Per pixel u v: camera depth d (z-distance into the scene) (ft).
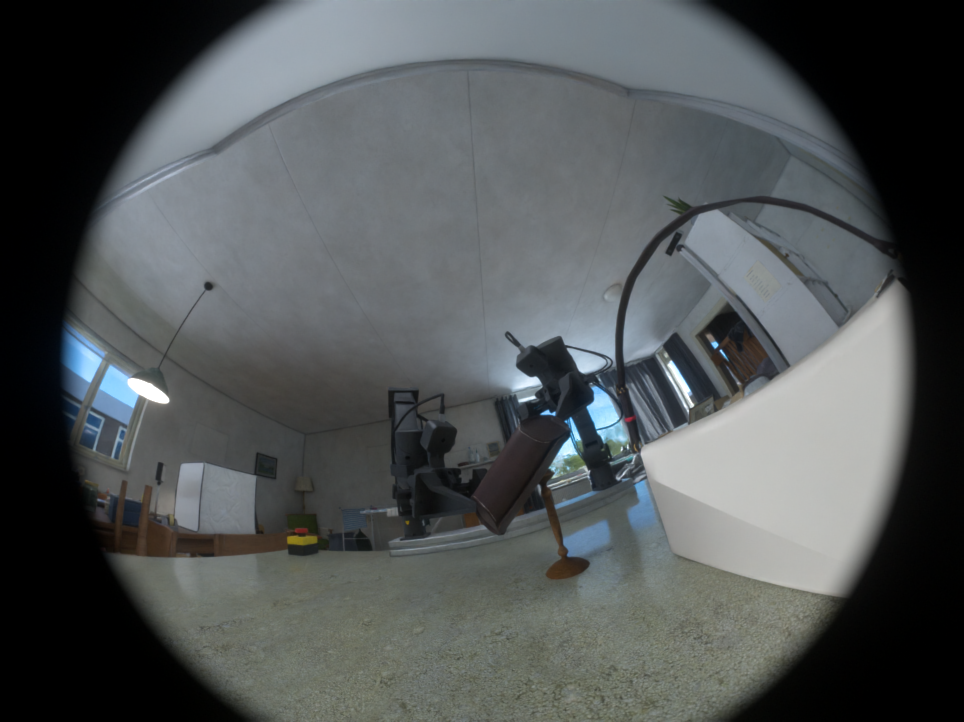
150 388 1.735
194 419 5.047
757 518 0.195
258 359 6.362
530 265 6.472
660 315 10.645
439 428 1.046
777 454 0.177
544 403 1.303
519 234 5.480
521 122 3.018
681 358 12.017
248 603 0.323
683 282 8.449
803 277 1.591
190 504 1.338
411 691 0.165
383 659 0.258
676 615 0.217
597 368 14.754
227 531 1.652
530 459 0.711
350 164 2.992
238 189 2.219
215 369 5.743
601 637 0.258
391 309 6.652
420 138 2.991
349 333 6.952
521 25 0.395
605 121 2.955
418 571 1.014
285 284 4.617
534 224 5.281
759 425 0.216
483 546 1.436
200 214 2.021
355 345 7.522
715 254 3.059
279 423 10.929
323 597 0.569
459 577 0.865
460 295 6.915
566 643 0.276
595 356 13.028
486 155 3.572
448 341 8.726
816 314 1.318
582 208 5.003
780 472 0.166
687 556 0.382
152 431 2.831
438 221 4.703
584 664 0.196
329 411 11.211
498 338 9.321
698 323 10.562
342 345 7.318
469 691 0.173
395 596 0.665
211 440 5.747
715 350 10.088
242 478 2.373
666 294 9.057
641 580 0.414
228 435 6.848
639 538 0.709
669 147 3.297
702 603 0.204
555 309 8.518
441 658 0.280
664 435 0.620
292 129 1.915
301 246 4.010
